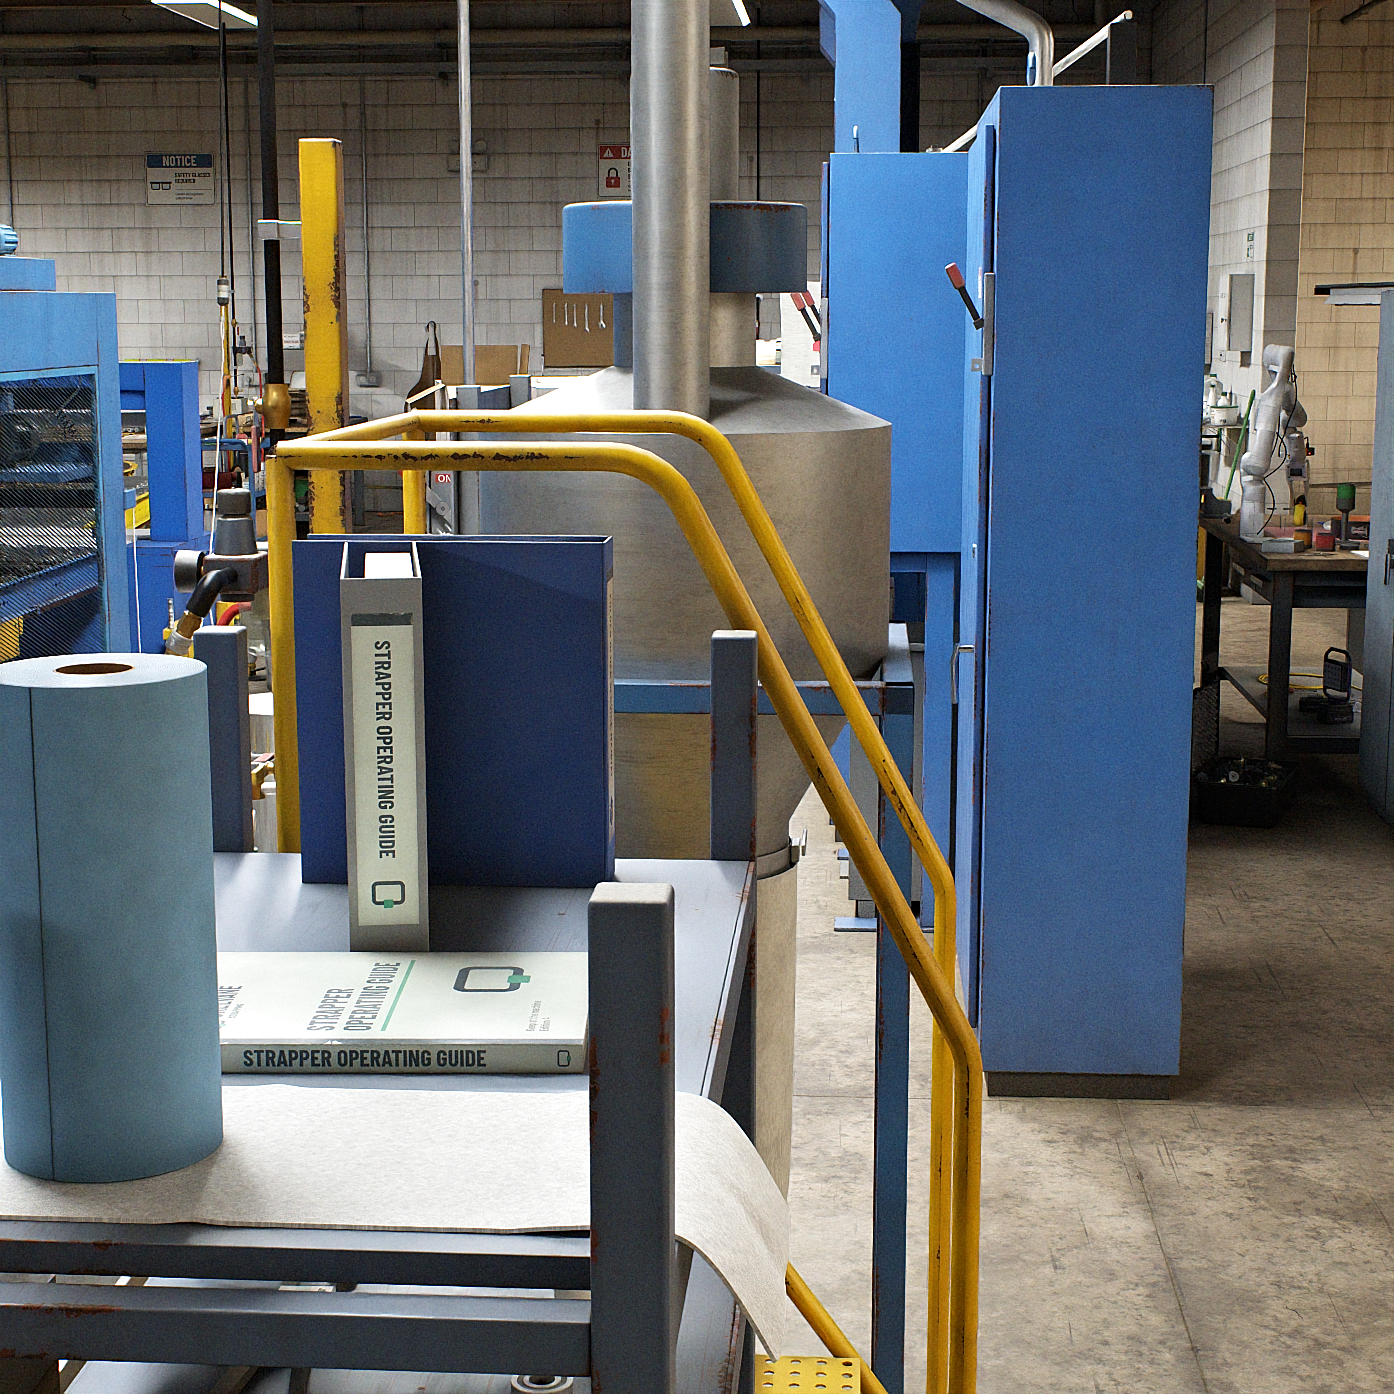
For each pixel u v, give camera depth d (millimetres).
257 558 2942
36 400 7902
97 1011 1286
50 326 7994
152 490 10885
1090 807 5217
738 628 2109
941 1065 2820
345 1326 1188
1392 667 7927
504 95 19774
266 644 10951
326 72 19478
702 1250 1233
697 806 3205
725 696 2049
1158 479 5086
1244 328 14146
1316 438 19741
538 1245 1225
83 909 1276
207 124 20002
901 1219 3134
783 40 19456
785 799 3275
